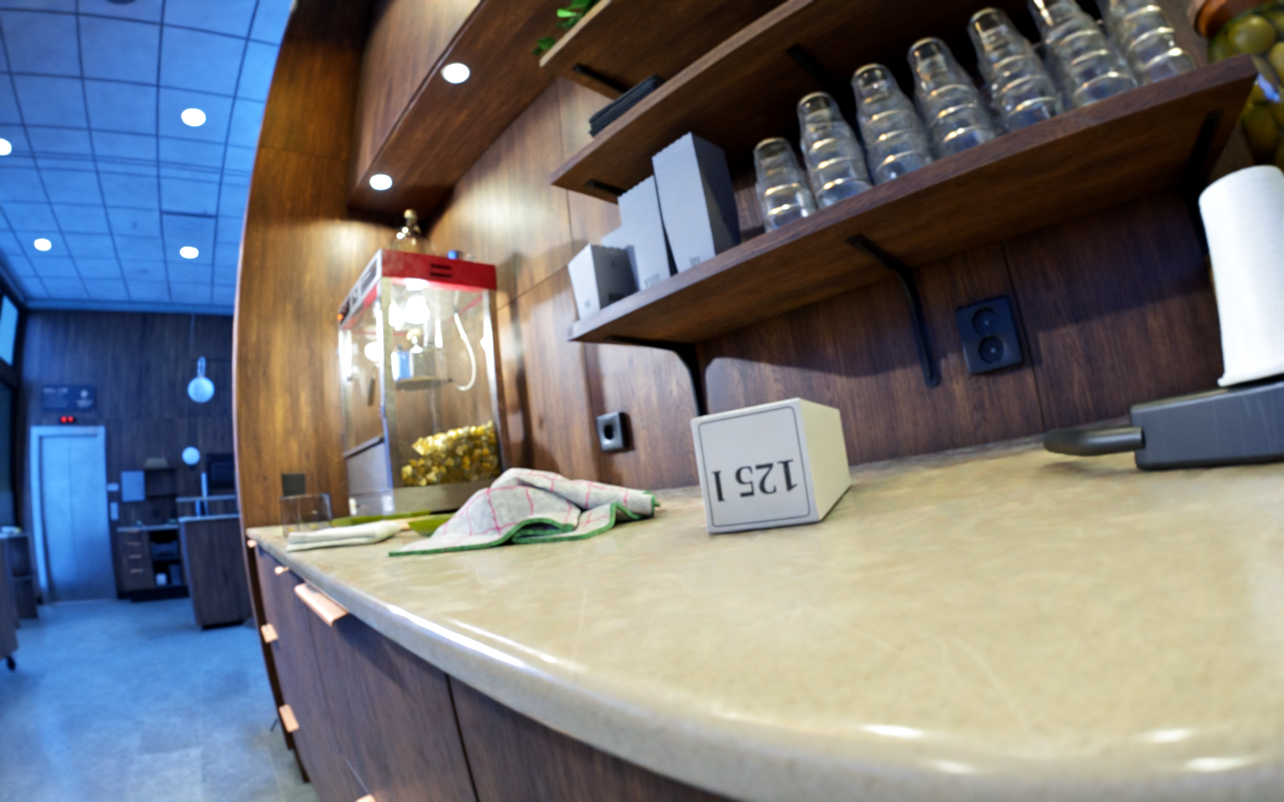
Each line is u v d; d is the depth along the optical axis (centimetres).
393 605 22.5
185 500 482.9
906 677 8.6
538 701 12.9
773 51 65.5
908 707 7.5
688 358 105.9
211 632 321.0
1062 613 8.9
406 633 20.3
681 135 85.1
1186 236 45.7
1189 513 11.4
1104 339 55.4
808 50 65.4
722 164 80.9
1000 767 5.3
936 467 49.5
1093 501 17.5
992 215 56.1
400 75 148.0
